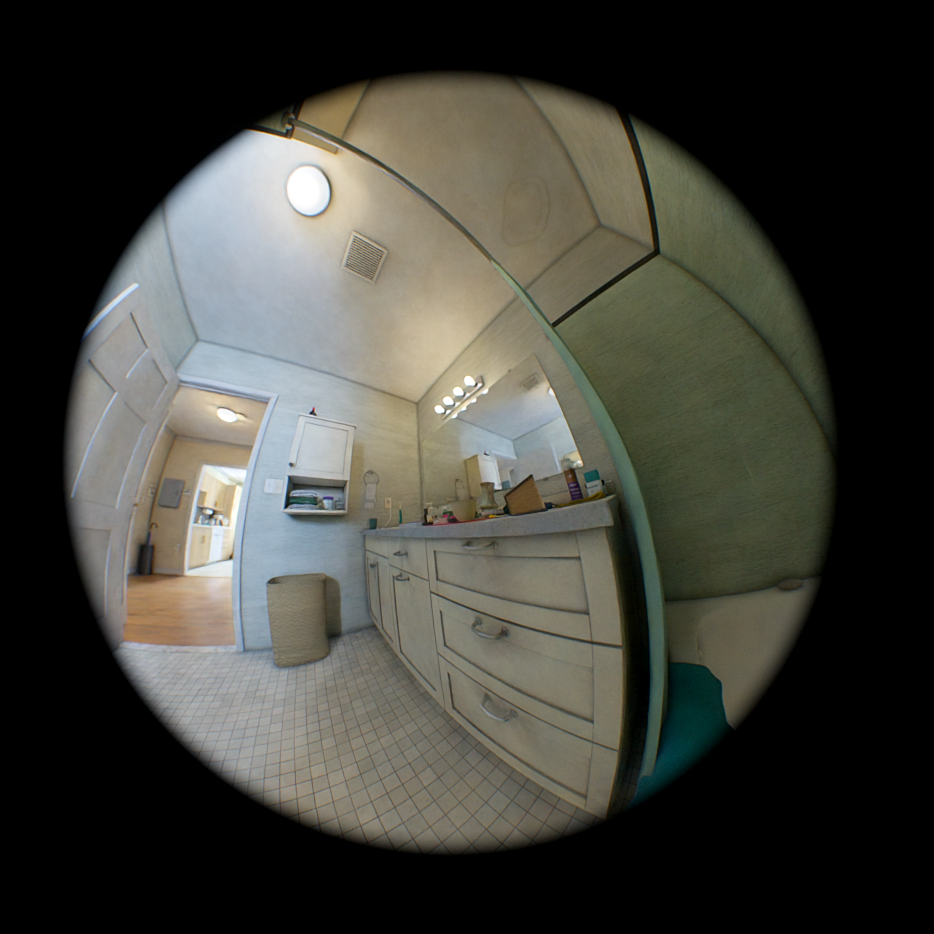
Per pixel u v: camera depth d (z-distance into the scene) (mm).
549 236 743
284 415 1280
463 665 392
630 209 337
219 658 429
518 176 441
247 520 902
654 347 511
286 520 1083
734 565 242
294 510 979
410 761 239
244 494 927
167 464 1493
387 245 775
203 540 2046
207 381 856
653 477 519
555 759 138
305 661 651
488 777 180
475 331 1486
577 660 202
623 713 120
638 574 501
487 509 760
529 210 611
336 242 682
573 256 788
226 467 2259
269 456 1124
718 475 334
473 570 441
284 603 725
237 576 736
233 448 2410
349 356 1539
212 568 2021
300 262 714
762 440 213
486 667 342
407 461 1995
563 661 223
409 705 480
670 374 471
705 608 254
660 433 508
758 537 197
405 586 742
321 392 1570
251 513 934
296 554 1050
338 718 366
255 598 766
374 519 1452
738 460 281
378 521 1557
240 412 1801
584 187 422
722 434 327
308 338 1250
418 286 1065
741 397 266
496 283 1083
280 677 493
